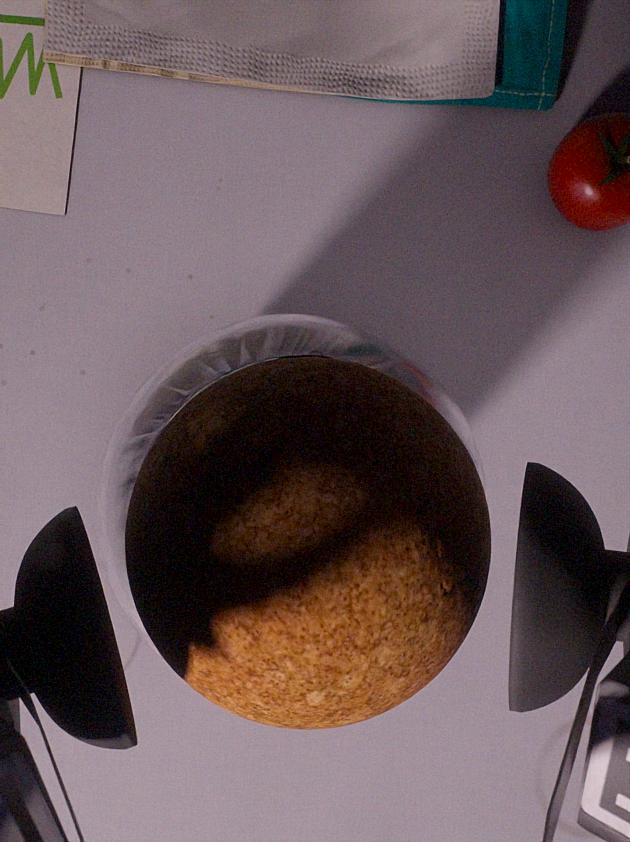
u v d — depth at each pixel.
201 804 0.314
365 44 0.318
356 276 0.321
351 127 0.321
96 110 0.311
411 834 0.323
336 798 0.319
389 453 0.114
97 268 0.311
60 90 0.308
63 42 0.306
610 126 0.296
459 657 0.325
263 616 0.107
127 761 0.311
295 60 0.316
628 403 0.333
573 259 0.331
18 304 0.307
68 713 0.105
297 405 0.117
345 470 0.110
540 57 0.316
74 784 0.309
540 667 0.103
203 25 0.312
